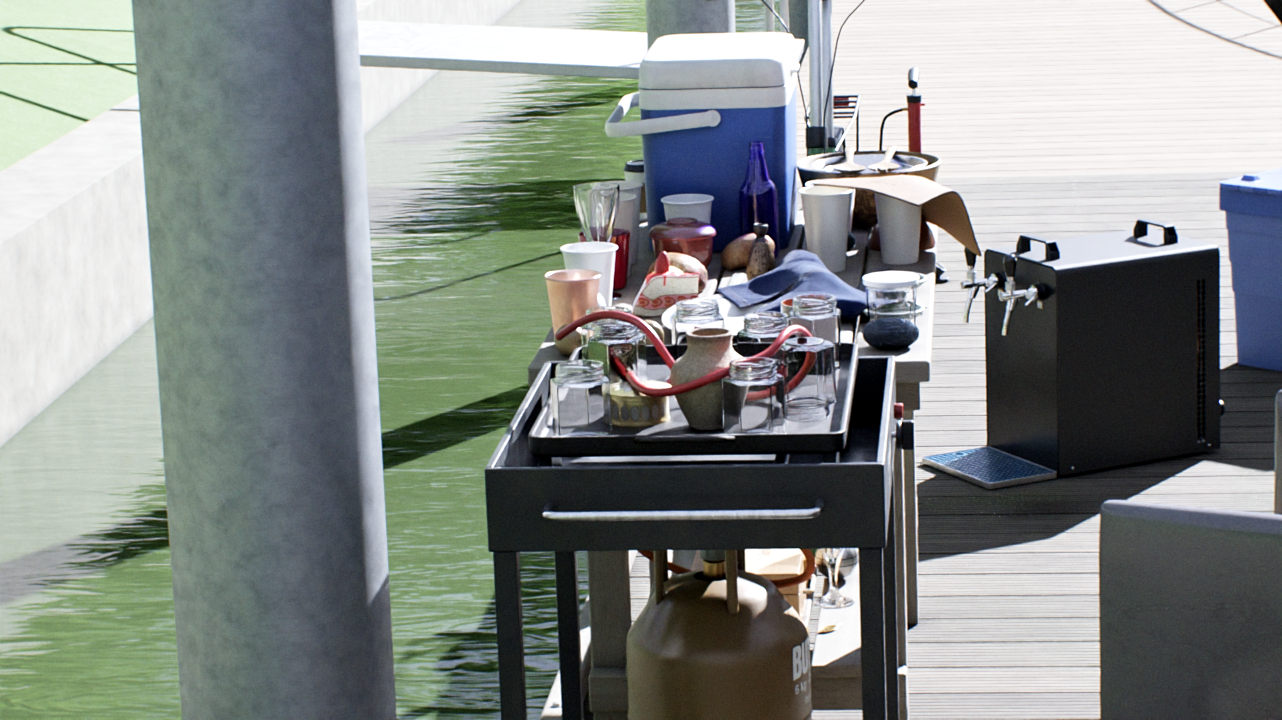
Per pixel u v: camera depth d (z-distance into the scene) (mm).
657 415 4328
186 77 3977
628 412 4320
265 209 4001
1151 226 9914
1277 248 7906
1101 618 4135
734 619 4539
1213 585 4044
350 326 4089
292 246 4016
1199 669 4074
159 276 4079
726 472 4142
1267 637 4021
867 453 4581
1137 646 4113
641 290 5242
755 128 5710
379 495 4188
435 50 13681
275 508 4079
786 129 5730
